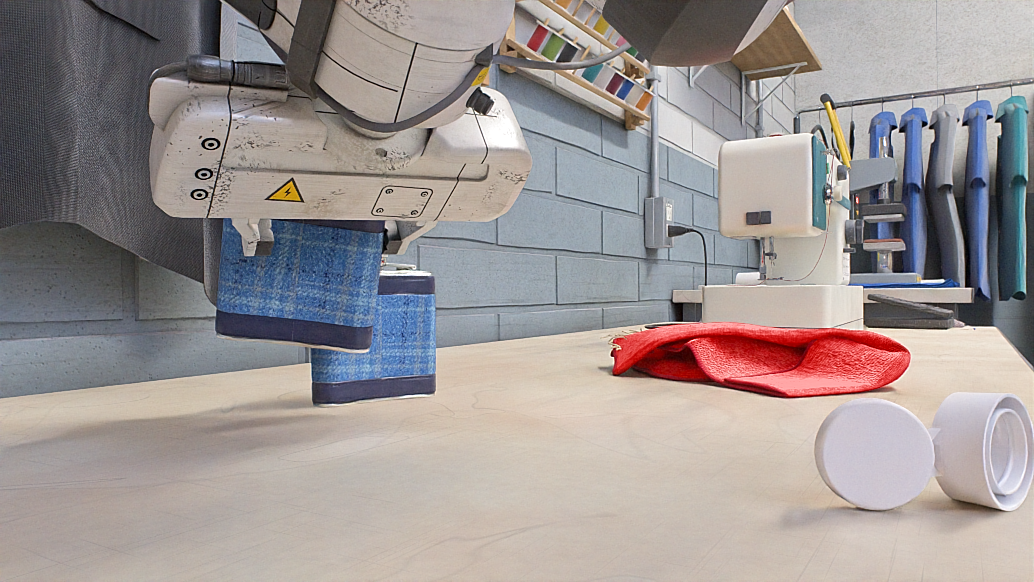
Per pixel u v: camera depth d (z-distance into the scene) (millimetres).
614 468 330
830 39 3263
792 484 301
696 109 2093
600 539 236
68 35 560
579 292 1445
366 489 298
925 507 268
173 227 649
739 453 359
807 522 252
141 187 627
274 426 441
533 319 1289
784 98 3136
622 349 719
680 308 1966
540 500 281
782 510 266
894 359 578
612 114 1594
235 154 354
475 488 299
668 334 671
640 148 1726
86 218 574
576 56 1440
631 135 1679
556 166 1368
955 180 3021
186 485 307
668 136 1889
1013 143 2475
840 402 517
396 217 432
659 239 1722
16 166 535
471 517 260
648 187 1769
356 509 271
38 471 333
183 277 710
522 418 462
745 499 280
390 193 411
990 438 257
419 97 321
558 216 1371
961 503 273
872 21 3176
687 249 2015
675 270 1932
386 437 405
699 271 2106
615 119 1608
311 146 362
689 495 286
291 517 262
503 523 253
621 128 1630
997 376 662
